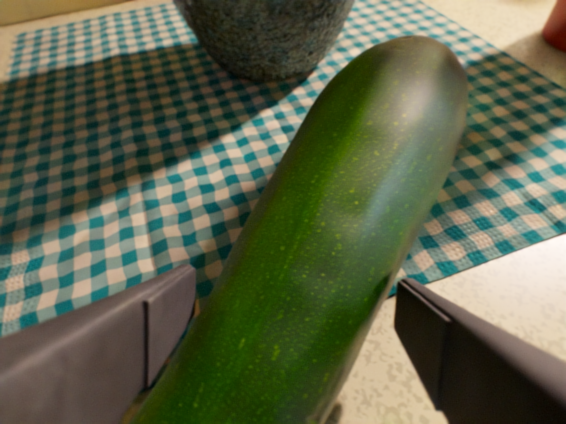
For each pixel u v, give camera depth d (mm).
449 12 244
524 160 153
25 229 146
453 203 141
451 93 105
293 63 183
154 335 69
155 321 69
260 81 200
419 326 75
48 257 137
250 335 73
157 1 289
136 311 63
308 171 92
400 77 101
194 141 174
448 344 63
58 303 124
